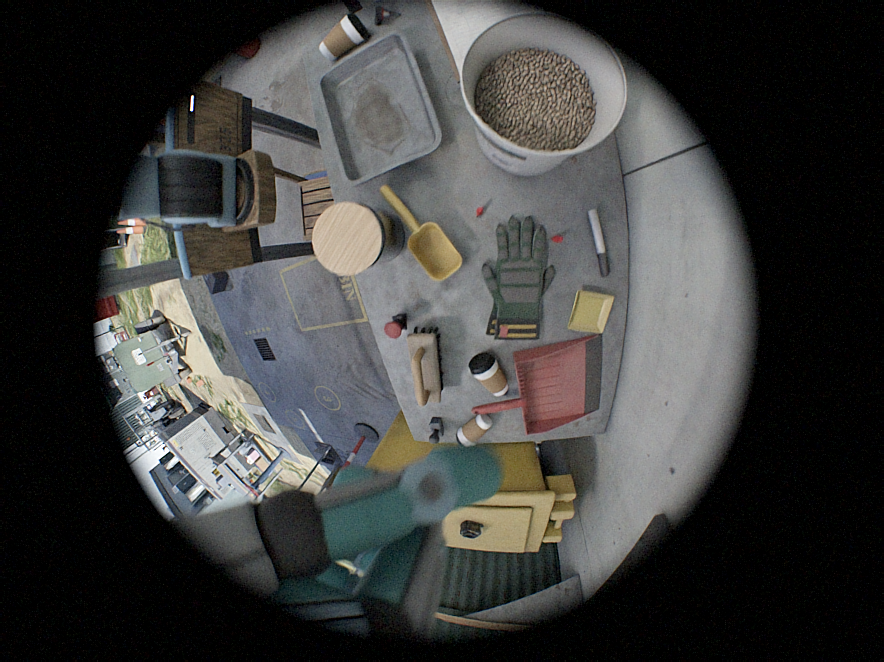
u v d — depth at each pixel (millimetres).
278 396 2373
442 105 322
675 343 240
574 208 336
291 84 1022
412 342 456
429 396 500
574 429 507
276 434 2887
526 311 413
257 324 1968
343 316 1615
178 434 2794
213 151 311
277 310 1801
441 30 253
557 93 203
